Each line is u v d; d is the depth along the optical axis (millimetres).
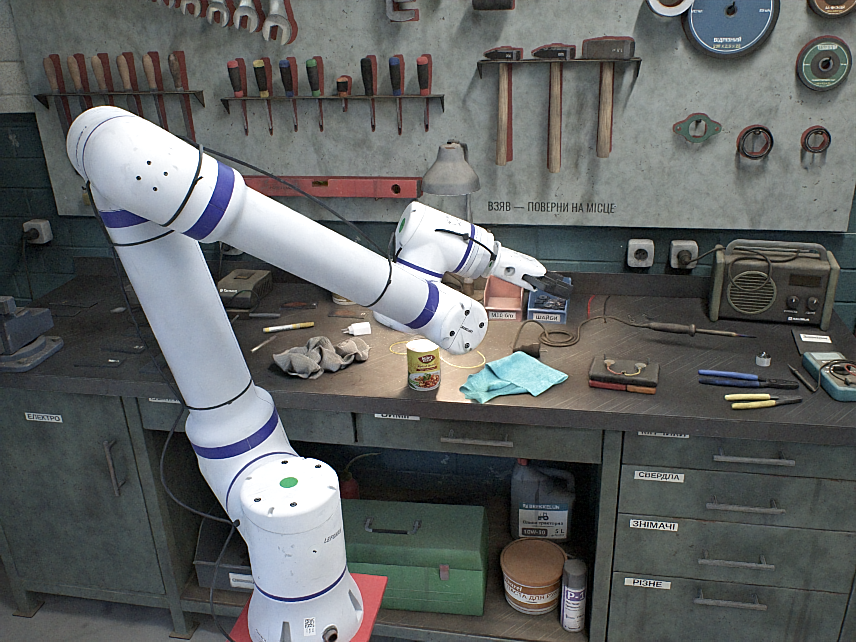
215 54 2190
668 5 1923
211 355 1223
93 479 2105
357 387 1809
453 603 2119
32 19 2248
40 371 1943
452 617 2127
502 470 2623
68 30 2242
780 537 1774
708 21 1903
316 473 1244
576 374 1832
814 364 1767
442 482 2689
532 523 2368
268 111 2211
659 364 1865
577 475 2575
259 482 1226
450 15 2030
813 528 1754
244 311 2195
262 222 1066
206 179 997
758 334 2002
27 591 2374
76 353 2035
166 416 1967
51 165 2433
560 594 2144
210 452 1288
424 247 1392
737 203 2088
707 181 2079
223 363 1241
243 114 2229
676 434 1716
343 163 2251
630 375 1726
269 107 2223
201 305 1189
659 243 2207
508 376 1807
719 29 1905
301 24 2111
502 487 2651
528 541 2216
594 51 1945
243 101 2230
